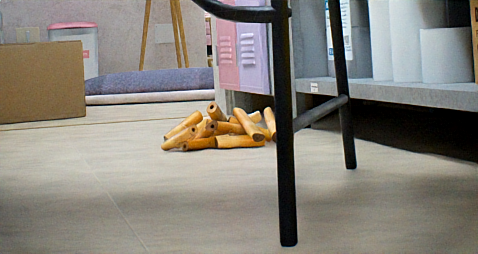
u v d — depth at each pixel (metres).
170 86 4.342
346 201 1.395
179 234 1.216
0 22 5.381
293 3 2.668
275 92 1.147
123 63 5.675
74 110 3.647
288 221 1.108
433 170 1.669
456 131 2.325
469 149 1.948
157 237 1.205
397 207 1.323
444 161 1.781
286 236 1.105
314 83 2.457
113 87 4.397
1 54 3.520
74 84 3.654
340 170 1.733
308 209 1.345
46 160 2.191
